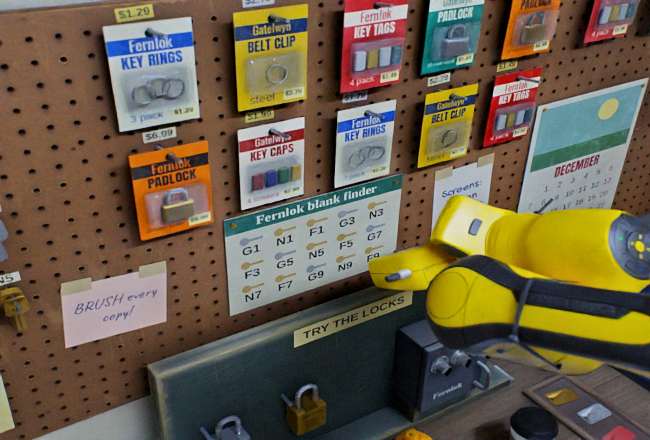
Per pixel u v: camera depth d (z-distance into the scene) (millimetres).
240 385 1041
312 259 1064
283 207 983
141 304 944
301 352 1075
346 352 1132
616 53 1195
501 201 1238
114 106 789
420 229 1164
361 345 1144
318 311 1072
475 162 1151
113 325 938
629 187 1429
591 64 1176
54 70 738
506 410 1290
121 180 838
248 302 1040
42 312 876
